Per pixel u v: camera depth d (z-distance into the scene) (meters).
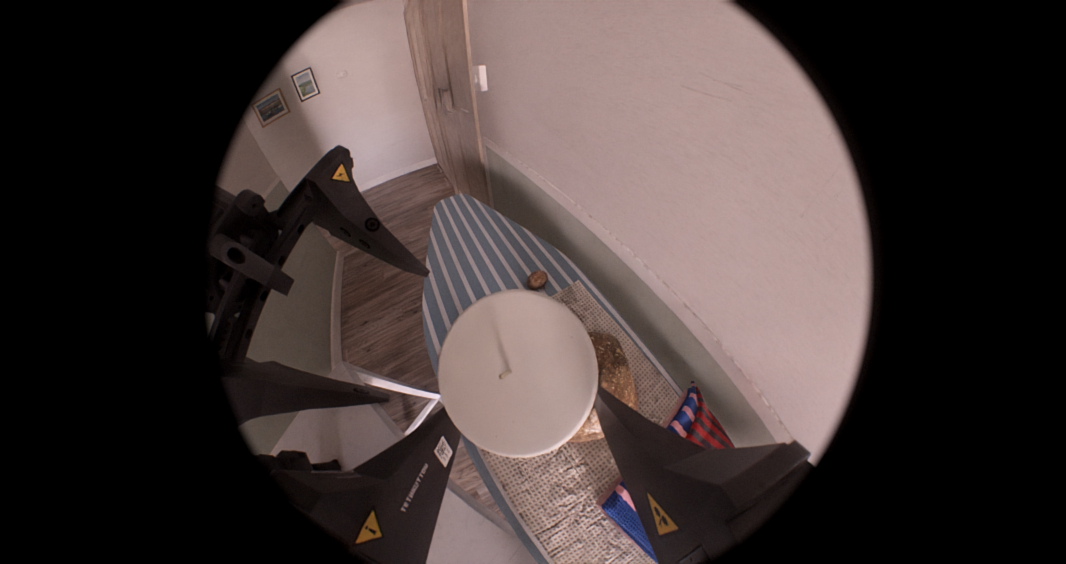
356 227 0.084
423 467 0.054
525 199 0.689
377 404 0.338
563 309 0.083
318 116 1.387
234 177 0.430
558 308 0.084
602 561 0.147
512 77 0.421
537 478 0.231
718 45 0.105
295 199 0.070
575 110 0.326
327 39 0.871
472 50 0.504
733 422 0.263
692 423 0.250
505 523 0.230
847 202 0.072
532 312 0.085
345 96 1.445
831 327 0.108
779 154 0.116
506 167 0.709
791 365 0.159
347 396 0.065
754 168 0.146
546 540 0.173
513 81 0.427
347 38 0.997
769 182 0.138
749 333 0.213
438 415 0.076
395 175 2.527
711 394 0.303
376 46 1.249
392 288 1.414
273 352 0.546
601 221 0.414
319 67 1.030
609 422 0.072
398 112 1.968
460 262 0.469
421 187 2.319
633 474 0.053
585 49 0.233
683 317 0.312
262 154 0.641
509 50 0.370
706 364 0.299
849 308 0.087
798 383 0.149
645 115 0.227
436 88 1.182
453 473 0.769
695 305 0.289
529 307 0.086
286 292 0.068
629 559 0.144
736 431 0.258
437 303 0.402
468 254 0.485
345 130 1.713
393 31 1.221
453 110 1.007
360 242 0.098
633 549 0.154
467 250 0.493
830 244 0.098
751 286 0.196
